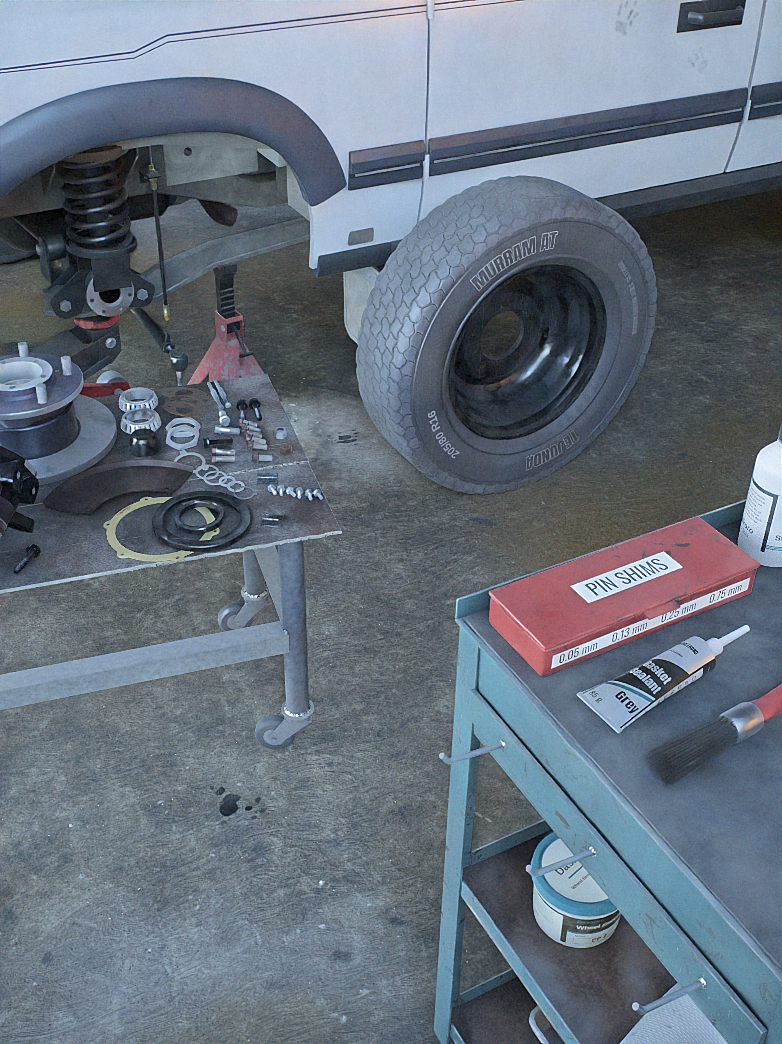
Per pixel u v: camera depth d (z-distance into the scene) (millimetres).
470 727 1260
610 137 2900
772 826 993
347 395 3295
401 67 2541
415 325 2490
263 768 2177
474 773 1361
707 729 1042
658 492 2928
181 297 3787
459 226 2499
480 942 1887
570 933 1349
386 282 2567
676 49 2863
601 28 2732
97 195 2658
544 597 1171
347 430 3144
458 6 2535
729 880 948
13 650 2426
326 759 2197
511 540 2758
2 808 2092
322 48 2435
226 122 2389
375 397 2653
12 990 1806
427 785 2150
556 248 2566
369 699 2327
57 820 2072
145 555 1786
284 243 3093
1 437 1953
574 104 2805
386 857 2019
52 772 2162
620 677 1114
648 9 2768
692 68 2916
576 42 2719
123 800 2111
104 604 2549
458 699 1268
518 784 1201
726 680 1136
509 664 1150
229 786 2141
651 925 1023
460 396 2794
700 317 3726
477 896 1421
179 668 1993
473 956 1866
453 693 2344
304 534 1839
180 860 2007
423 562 2685
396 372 2539
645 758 1053
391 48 2508
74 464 1964
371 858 2016
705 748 1038
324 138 2532
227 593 2585
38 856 2009
